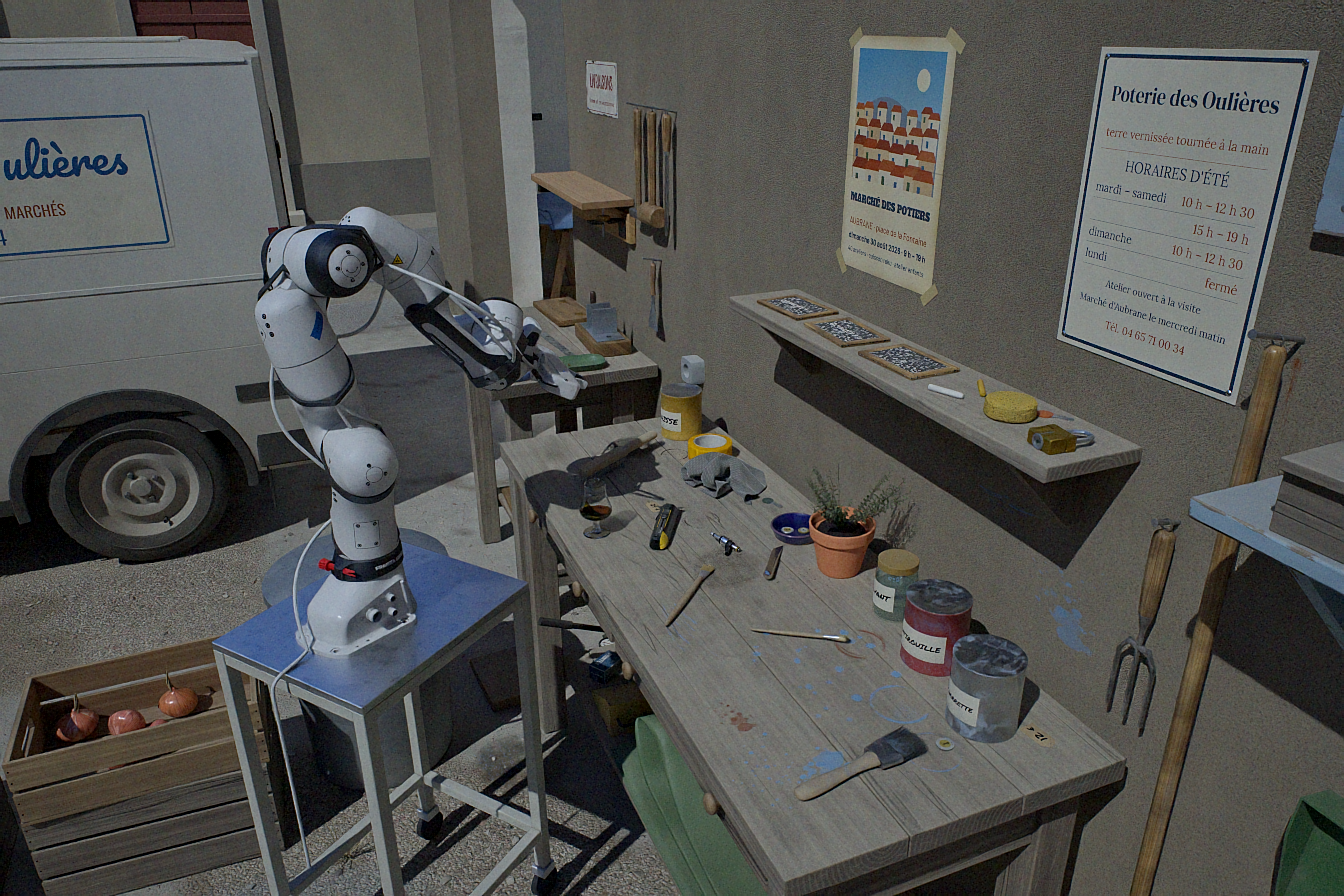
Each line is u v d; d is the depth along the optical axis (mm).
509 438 2947
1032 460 1283
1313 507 888
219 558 3675
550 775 2590
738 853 2066
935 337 1704
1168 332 1251
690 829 2124
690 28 2413
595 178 3277
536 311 3533
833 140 1902
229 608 3355
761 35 2095
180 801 2212
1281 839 1220
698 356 2700
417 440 4701
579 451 2416
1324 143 1033
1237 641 1232
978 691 1395
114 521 3570
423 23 5733
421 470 4381
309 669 1661
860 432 1983
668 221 2663
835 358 1702
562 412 3665
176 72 3172
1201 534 1257
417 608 1832
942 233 1641
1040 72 1383
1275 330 1118
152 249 3258
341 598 1710
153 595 3437
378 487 1612
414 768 2309
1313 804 1093
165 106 3177
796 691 1538
